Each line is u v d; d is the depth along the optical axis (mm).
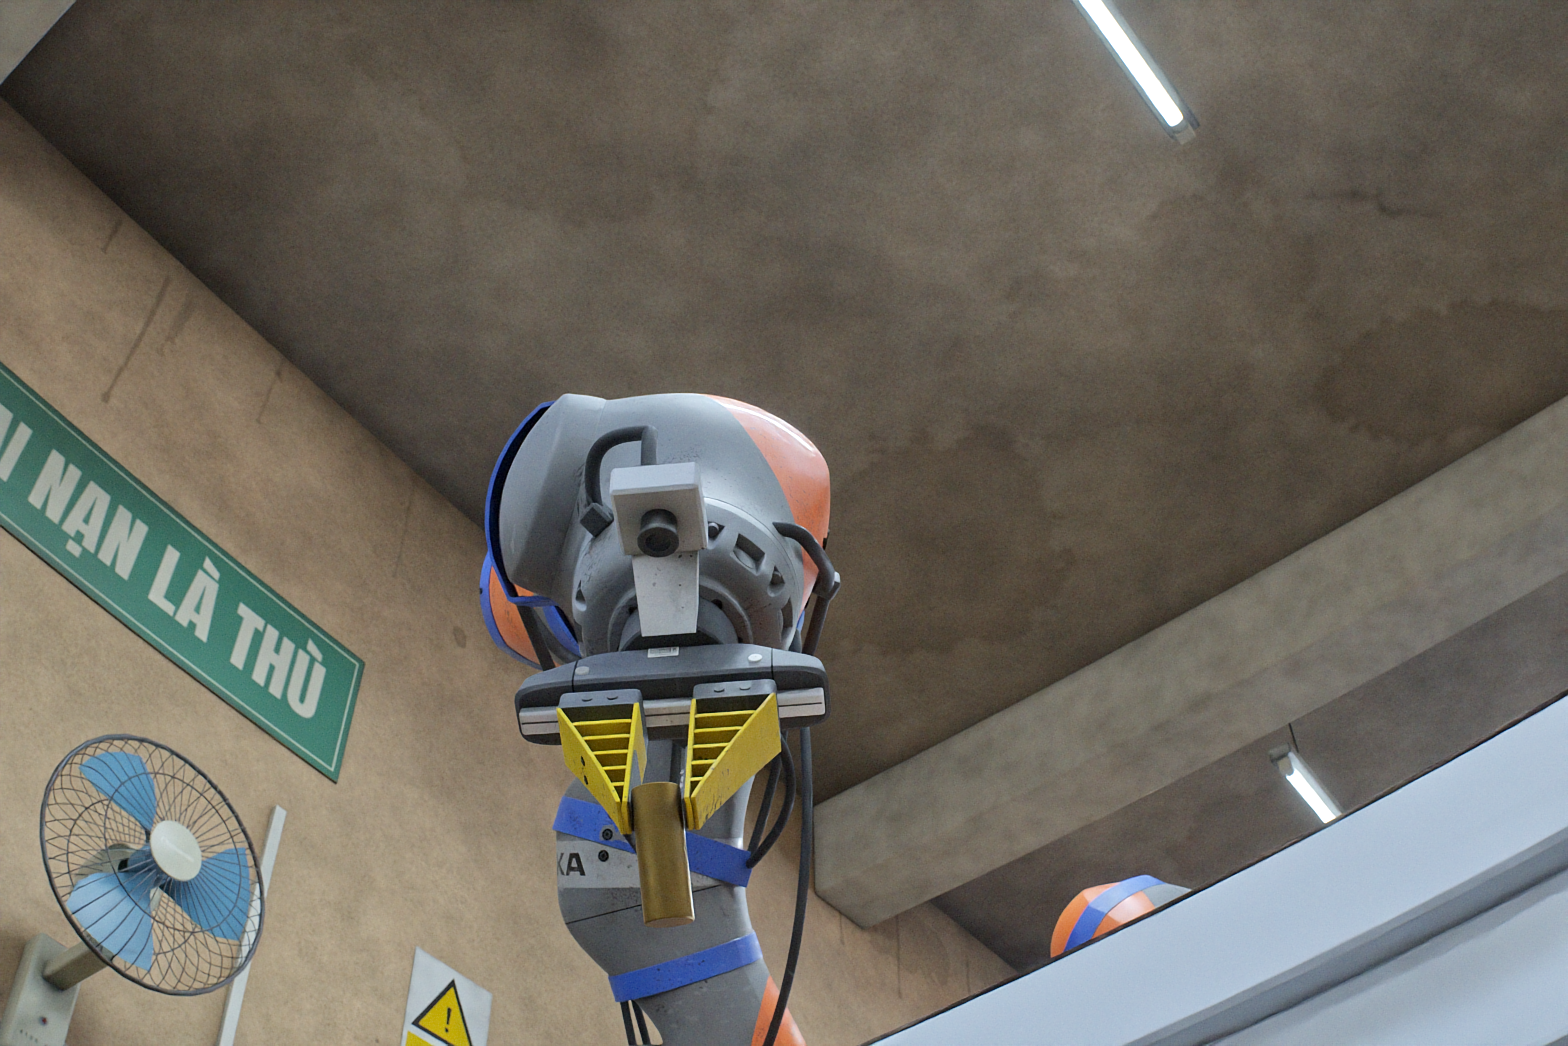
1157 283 3414
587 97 3136
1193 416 3636
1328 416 3636
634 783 600
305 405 3493
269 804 2819
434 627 3493
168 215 3277
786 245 3355
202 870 2241
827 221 3320
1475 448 3696
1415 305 3443
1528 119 3143
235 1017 2479
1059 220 3319
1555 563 3532
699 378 3564
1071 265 3387
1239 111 3154
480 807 3314
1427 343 3507
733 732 619
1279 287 3418
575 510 774
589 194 3274
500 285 3407
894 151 3219
